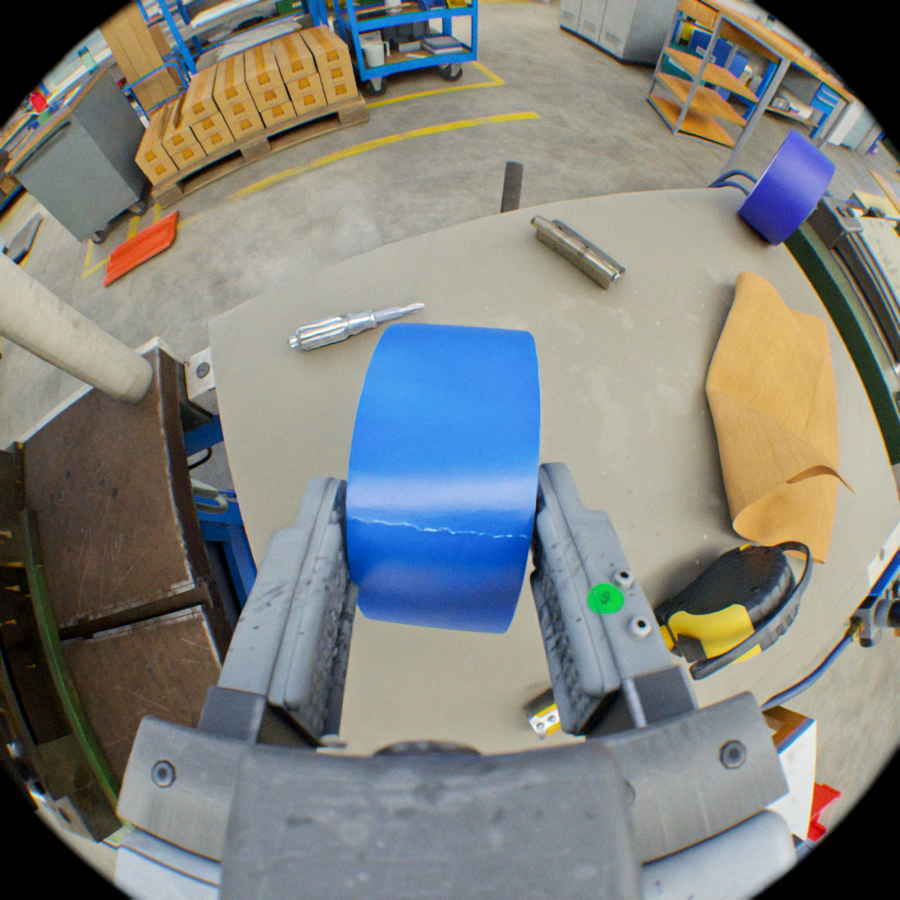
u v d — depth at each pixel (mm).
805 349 203
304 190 1448
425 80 1683
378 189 1424
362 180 1444
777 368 203
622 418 221
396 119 1565
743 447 182
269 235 1391
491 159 1456
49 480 254
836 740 789
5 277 107
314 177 1468
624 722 50
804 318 220
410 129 1535
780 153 165
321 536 91
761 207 212
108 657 218
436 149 1483
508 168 304
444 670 193
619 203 262
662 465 214
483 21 2033
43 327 150
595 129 1531
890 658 841
